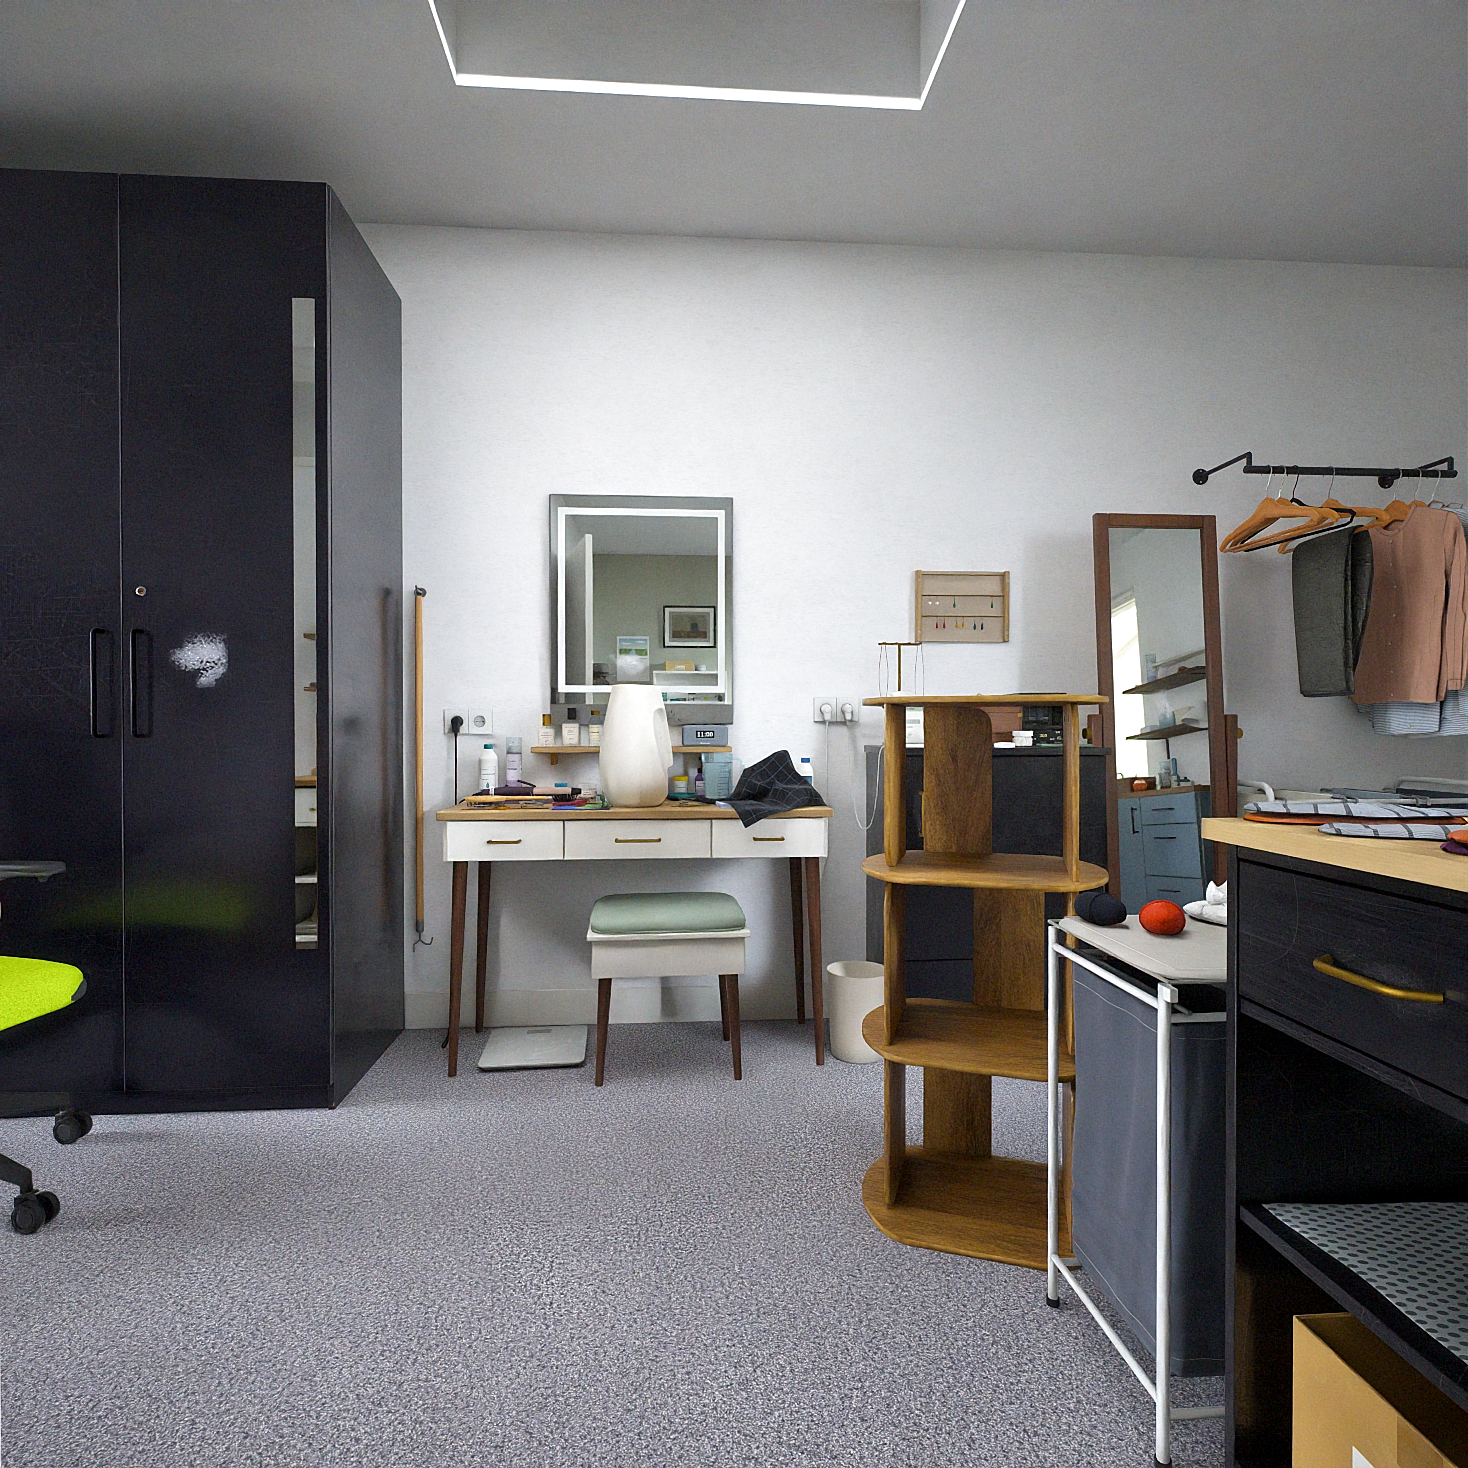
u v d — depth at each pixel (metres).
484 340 2.762
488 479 2.767
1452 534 2.523
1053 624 2.910
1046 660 2.909
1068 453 2.909
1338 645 2.616
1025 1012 1.855
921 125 2.291
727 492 2.824
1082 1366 1.296
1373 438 2.989
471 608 2.766
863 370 2.854
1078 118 2.266
